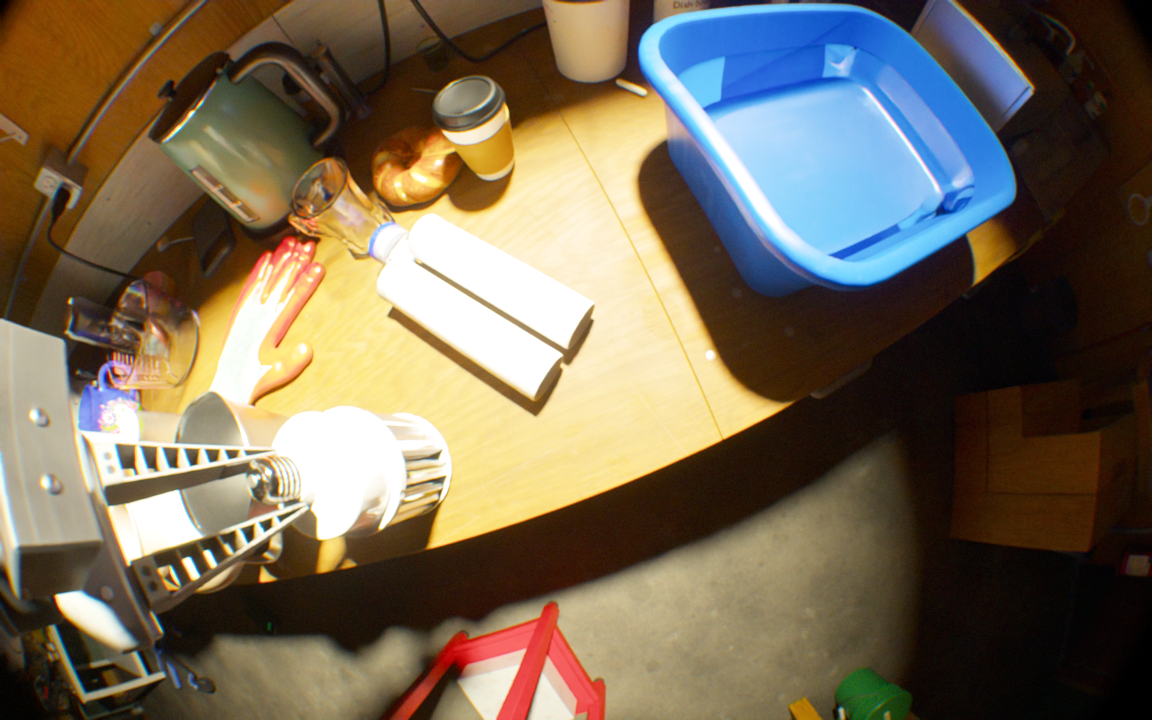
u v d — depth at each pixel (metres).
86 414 0.293
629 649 1.027
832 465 1.090
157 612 0.079
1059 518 0.439
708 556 1.077
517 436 0.335
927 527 0.973
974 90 0.233
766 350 0.328
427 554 1.162
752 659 0.964
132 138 0.299
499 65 0.441
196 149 0.249
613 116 0.401
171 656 1.006
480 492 0.327
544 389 0.338
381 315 0.375
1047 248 0.890
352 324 0.376
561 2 0.302
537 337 0.353
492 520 0.320
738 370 0.328
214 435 0.271
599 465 0.323
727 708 0.920
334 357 0.371
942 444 1.035
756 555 1.057
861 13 0.254
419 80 0.452
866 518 1.028
